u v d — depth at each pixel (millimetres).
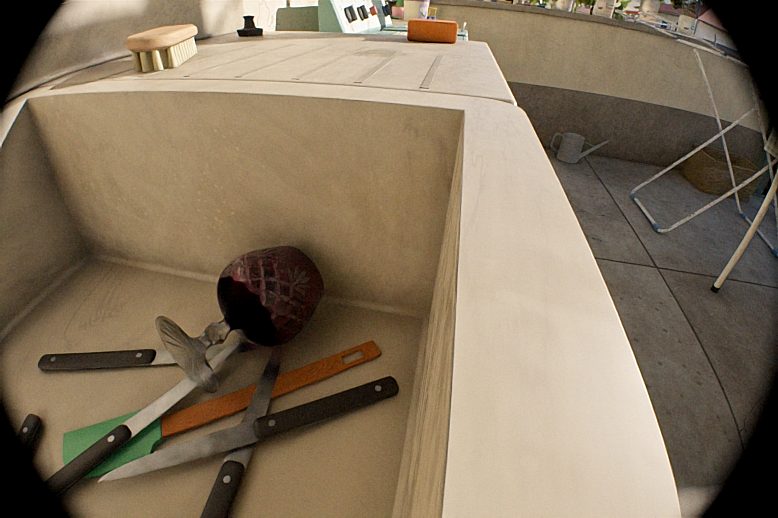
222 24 672
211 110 281
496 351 80
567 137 2357
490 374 75
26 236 338
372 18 1290
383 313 373
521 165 168
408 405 291
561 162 2427
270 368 308
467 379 74
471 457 61
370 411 286
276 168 303
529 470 59
